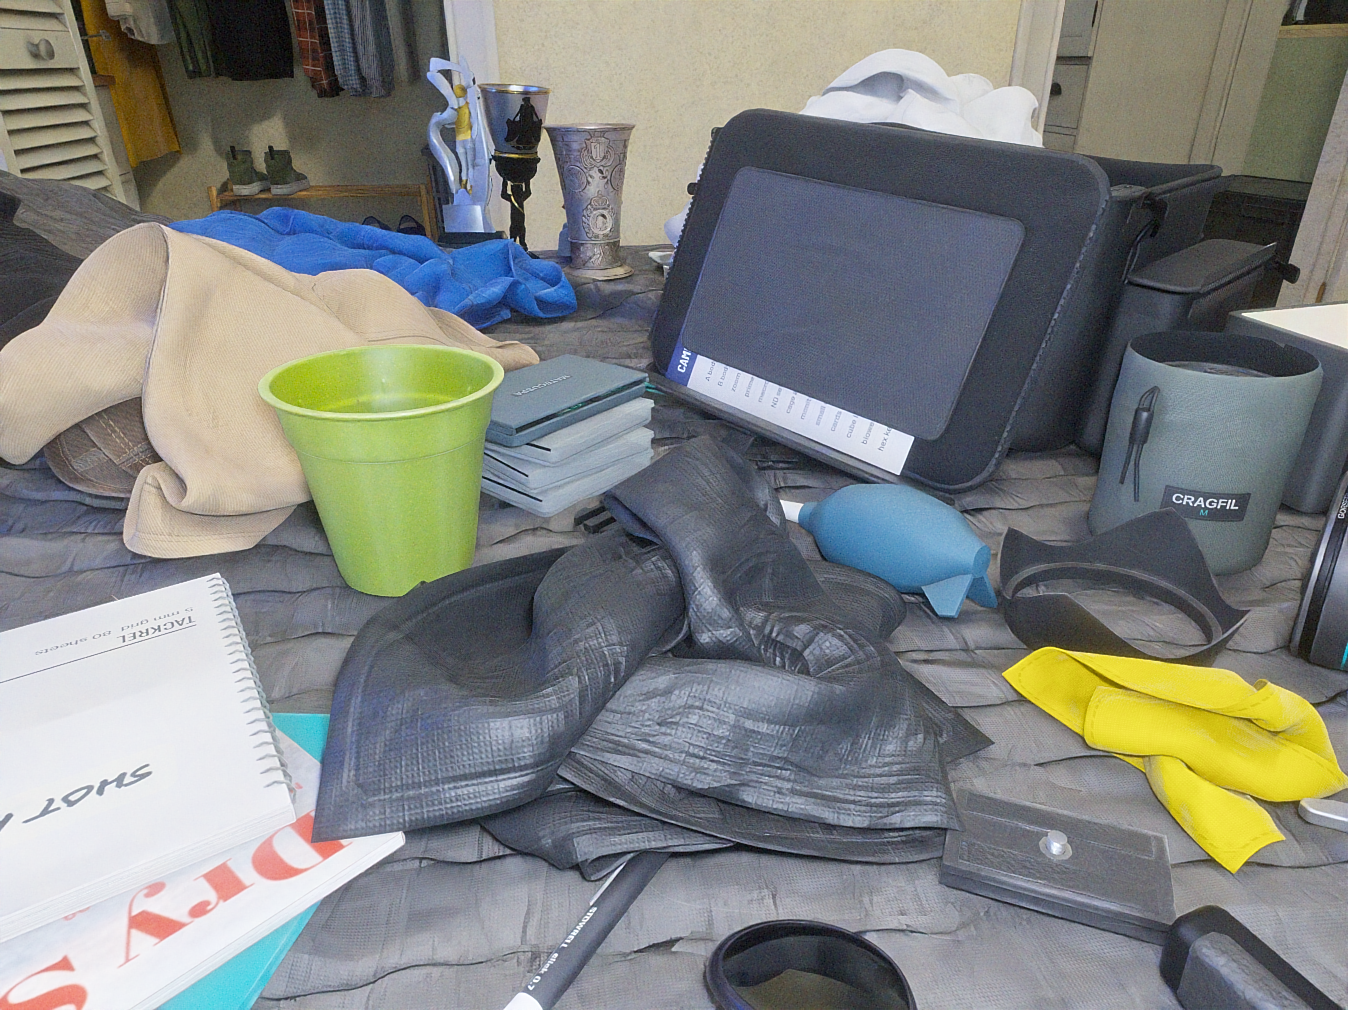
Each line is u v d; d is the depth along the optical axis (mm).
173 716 352
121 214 1209
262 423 554
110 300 584
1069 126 3532
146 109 3002
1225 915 274
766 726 333
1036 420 632
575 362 644
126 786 315
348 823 294
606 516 555
